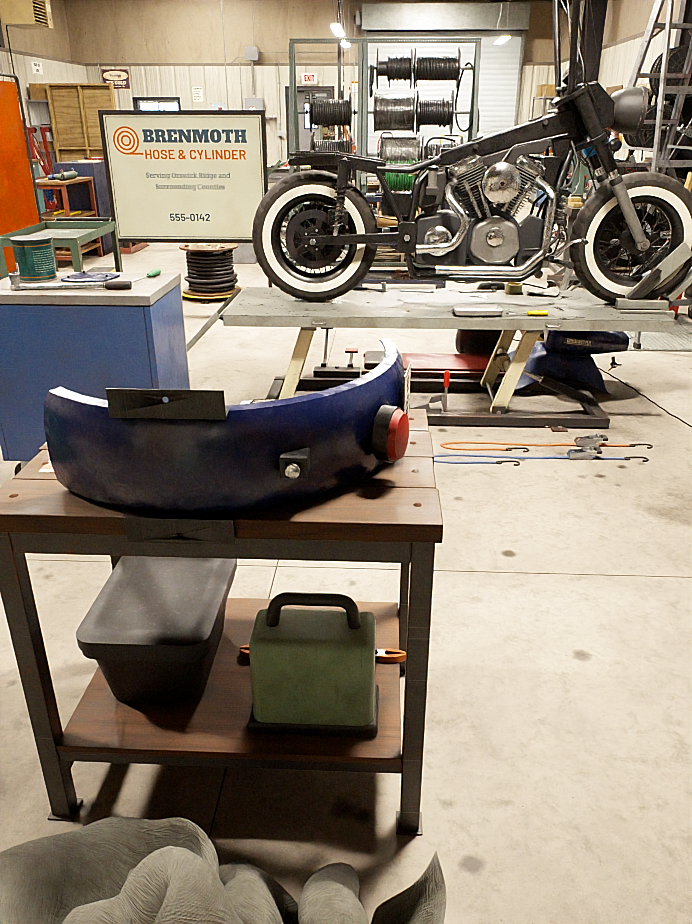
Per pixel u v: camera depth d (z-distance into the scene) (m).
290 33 14.990
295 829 1.697
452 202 3.572
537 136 3.574
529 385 4.403
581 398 4.123
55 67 13.935
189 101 15.511
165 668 1.677
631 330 3.640
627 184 3.620
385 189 3.618
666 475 3.393
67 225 4.852
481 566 2.699
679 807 1.752
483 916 1.512
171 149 5.706
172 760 1.641
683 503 3.145
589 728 1.980
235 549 1.399
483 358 4.678
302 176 3.684
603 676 2.165
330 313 3.730
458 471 3.429
